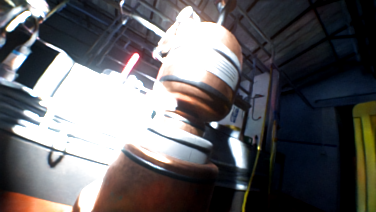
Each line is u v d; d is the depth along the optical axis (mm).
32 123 468
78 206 257
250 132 1739
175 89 320
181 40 385
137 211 201
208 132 960
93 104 612
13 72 337
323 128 2073
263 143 1419
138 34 2410
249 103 1357
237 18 1526
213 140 973
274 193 1427
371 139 612
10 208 305
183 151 287
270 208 1354
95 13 2025
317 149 2027
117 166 253
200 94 311
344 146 2396
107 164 590
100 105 628
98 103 624
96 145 587
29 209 337
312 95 2477
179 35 476
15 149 384
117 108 668
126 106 694
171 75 326
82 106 585
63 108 514
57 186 442
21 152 394
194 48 333
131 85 776
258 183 1176
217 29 372
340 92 2027
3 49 385
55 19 1655
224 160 1001
